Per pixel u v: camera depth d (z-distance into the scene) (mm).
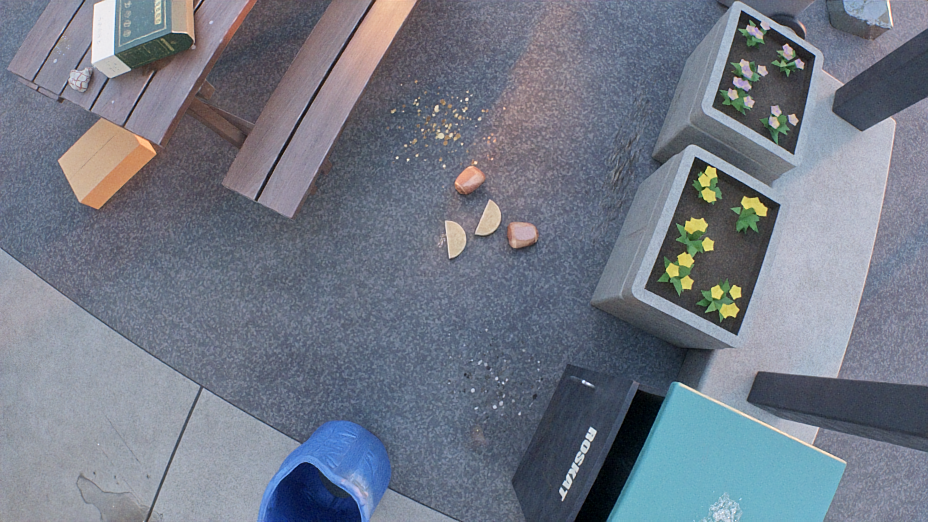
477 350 1840
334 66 1525
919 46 1267
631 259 1549
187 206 1904
